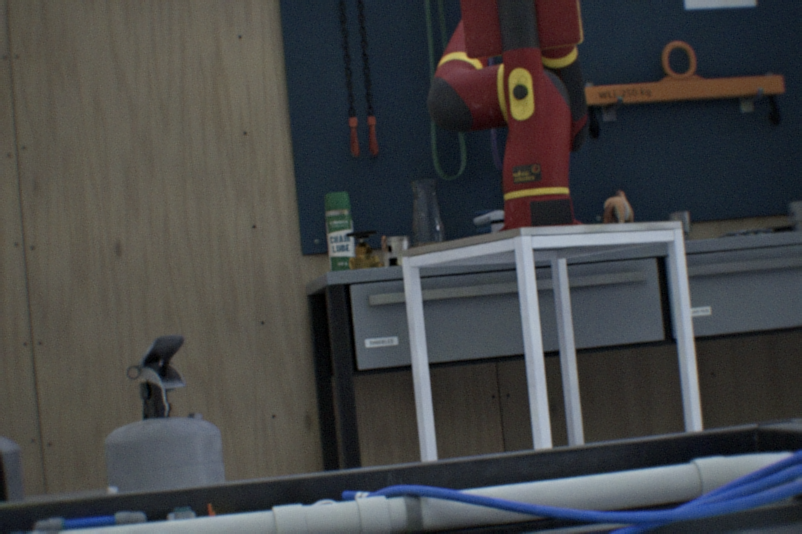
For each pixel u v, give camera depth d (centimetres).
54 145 420.0
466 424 432.2
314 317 421.7
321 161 429.5
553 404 436.3
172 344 268.8
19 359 414.8
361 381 428.6
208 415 421.5
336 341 376.0
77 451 415.5
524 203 336.2
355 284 377.8
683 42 448.0
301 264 428.2
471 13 350.4
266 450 423.3
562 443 436.0
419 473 208.7
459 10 438.4
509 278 383.5
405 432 429.5
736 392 444.8
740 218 448.5
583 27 443.6
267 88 430.0
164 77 425.9
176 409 420.3
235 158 427.4
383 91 433.5
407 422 429.7
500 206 436.3
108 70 423.6
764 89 443.7
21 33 420.6
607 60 444.1
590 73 443.0
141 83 424.8
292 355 426.1
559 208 336.6
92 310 418.7
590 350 387.5
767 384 446.4
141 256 421.7
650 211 443.0
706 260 391.6
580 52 443.0
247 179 427.5
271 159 428.9
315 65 431.0
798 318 394.4
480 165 436.3
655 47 446.6
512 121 340.8
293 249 428.1
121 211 421.7
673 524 170.1
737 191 447.4
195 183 425.2
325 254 429.4
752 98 442.7
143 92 424.7
